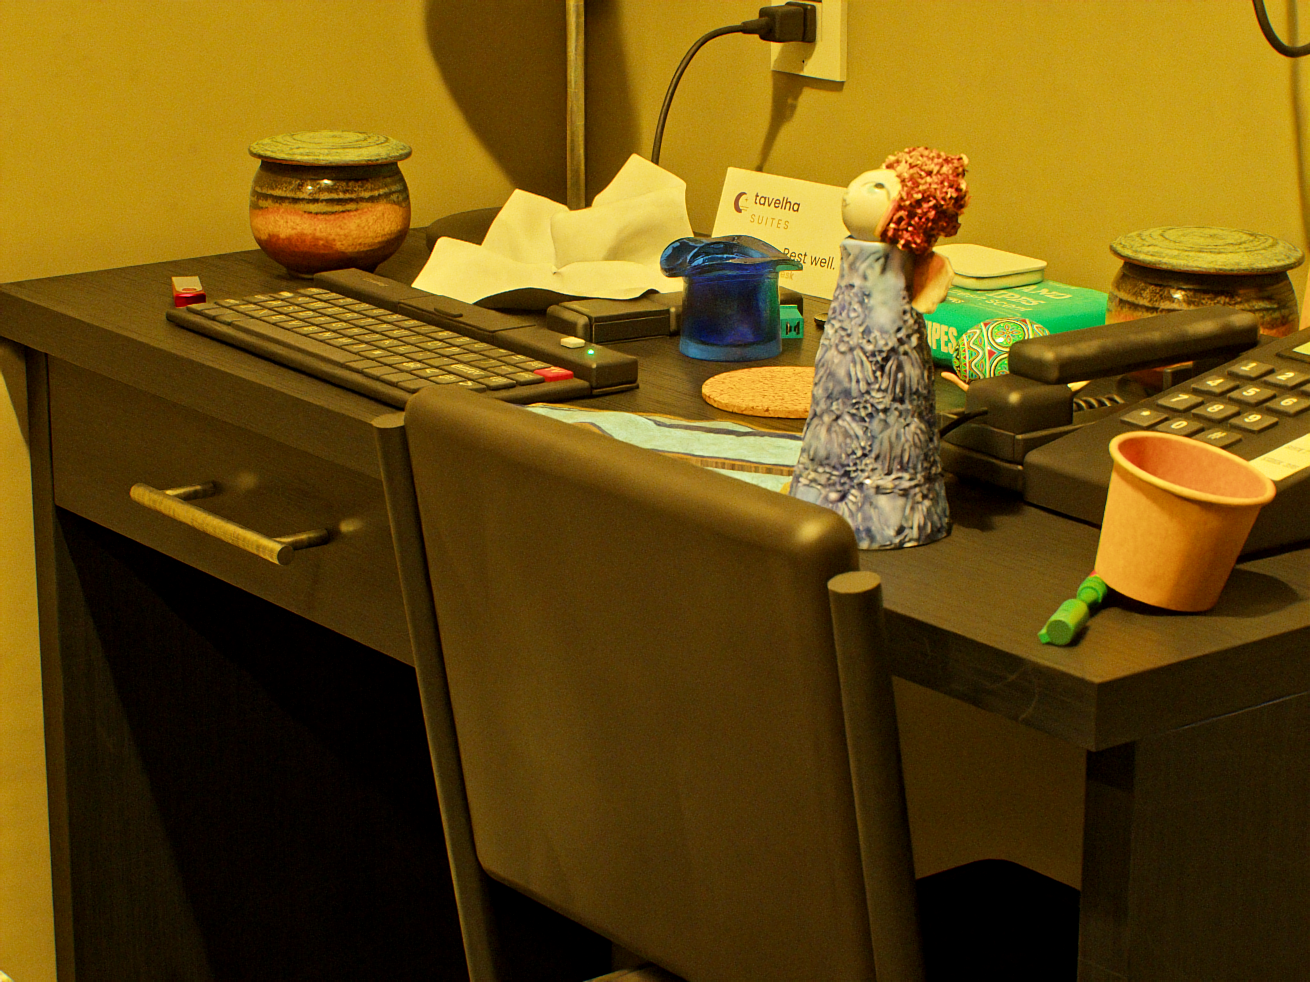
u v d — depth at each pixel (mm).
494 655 1552
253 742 2251
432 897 2376
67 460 2087
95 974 2212
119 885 2208
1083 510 1542
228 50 2160
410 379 1779
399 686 2317
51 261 2113
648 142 2299
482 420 1503
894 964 1369
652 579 1418
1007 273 1877
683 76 2255
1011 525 1544
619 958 2494
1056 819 2070
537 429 1477
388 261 2162
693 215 2271
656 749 1462
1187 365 1713
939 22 2038
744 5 2189
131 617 2169
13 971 2209
